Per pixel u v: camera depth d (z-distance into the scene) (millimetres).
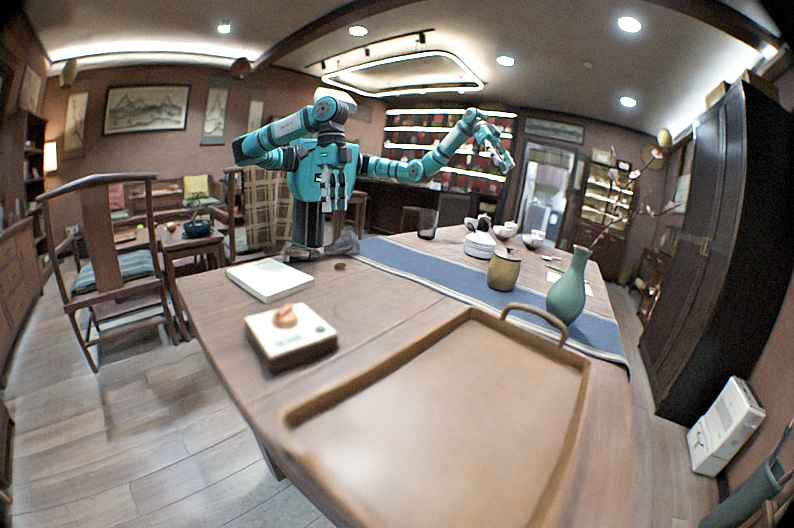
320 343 284
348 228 4224
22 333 553
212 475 609
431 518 131
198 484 555
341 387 227
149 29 1187
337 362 290
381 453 182
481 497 146
